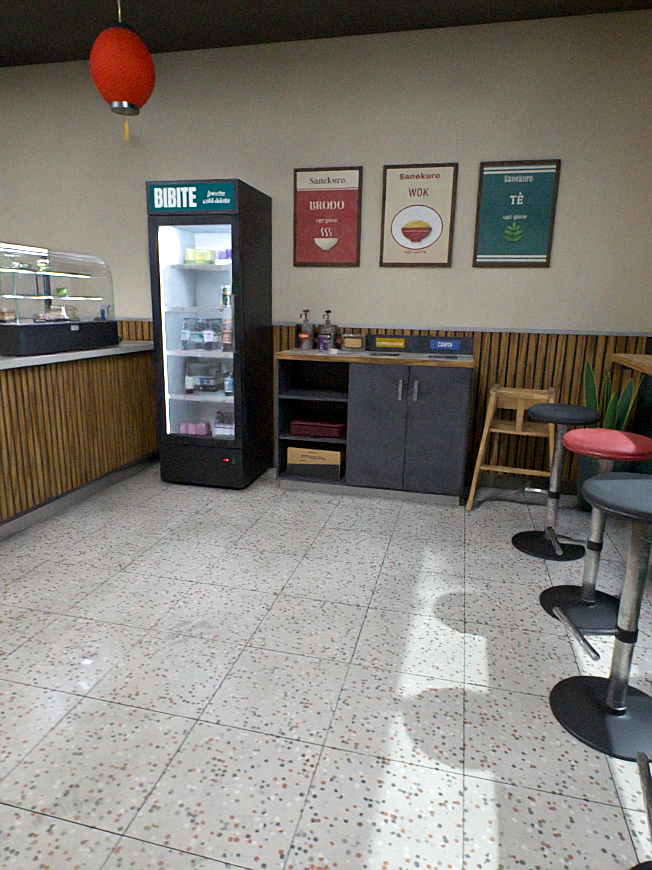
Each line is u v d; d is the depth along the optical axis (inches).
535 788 59.34
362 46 141.64
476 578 105.17
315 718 68.66
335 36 142.17
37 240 175.43
